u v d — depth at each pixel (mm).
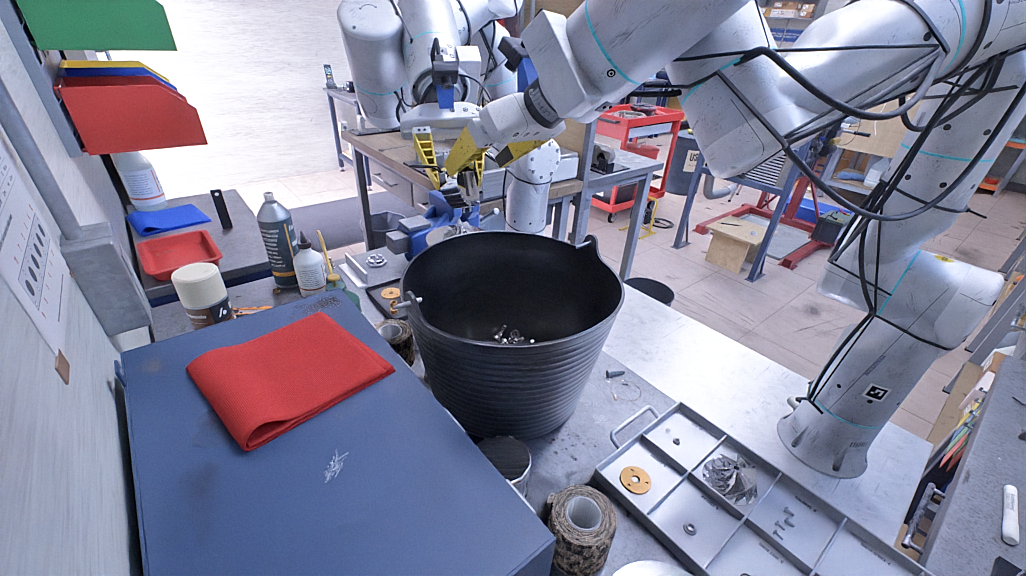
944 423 1710
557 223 1868
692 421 725
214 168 3885
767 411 950
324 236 3225
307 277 939
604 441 686
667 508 592
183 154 3702
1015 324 1267
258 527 352
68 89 753
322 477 392
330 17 3922
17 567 209
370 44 683
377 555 339
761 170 2782
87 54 1245
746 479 603
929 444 897
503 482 397
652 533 564
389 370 509
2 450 235
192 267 712
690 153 4218
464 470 405
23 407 274
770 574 527
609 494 610
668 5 367
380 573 328
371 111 815
